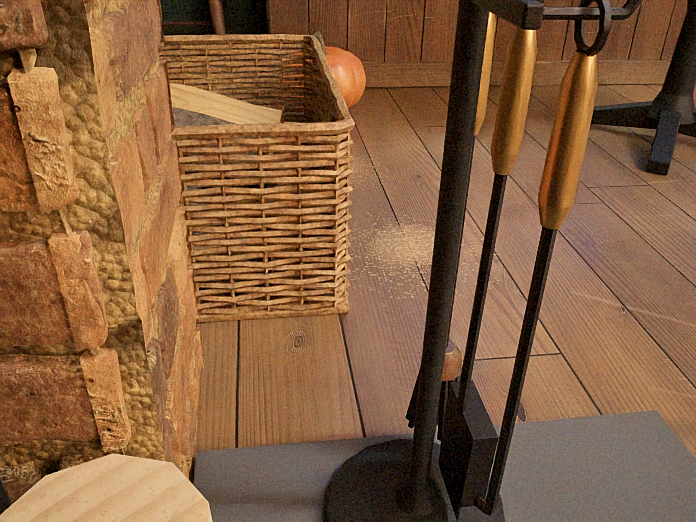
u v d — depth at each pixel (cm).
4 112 25.9
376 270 98.4
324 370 78.0
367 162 136.4
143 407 36.1
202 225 78.3
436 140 149.1
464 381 50.5
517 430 68.3
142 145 46.0
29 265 29.4
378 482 59.7
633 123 152.8
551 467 64.0
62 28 25.6
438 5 177.0
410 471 55.6
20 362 33.0
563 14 28.8
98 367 33.1
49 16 25.3
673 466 64.2
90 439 36.0
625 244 107.2
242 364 78.6
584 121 31.1
